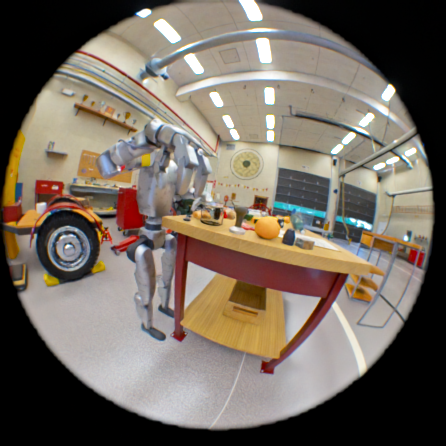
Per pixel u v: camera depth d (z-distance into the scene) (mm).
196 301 754
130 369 215
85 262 725
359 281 811
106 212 2592
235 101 4697
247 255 405
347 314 626
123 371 179
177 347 485
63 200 915
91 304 499
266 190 8540
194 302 740
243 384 258
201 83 3433
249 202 9088
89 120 1614
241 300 818
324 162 6724
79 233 675
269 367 335
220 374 332
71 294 440
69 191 1743
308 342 489
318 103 3012
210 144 8089
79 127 1444
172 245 679
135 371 218
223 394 193
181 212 2786
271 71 2377
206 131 7186
